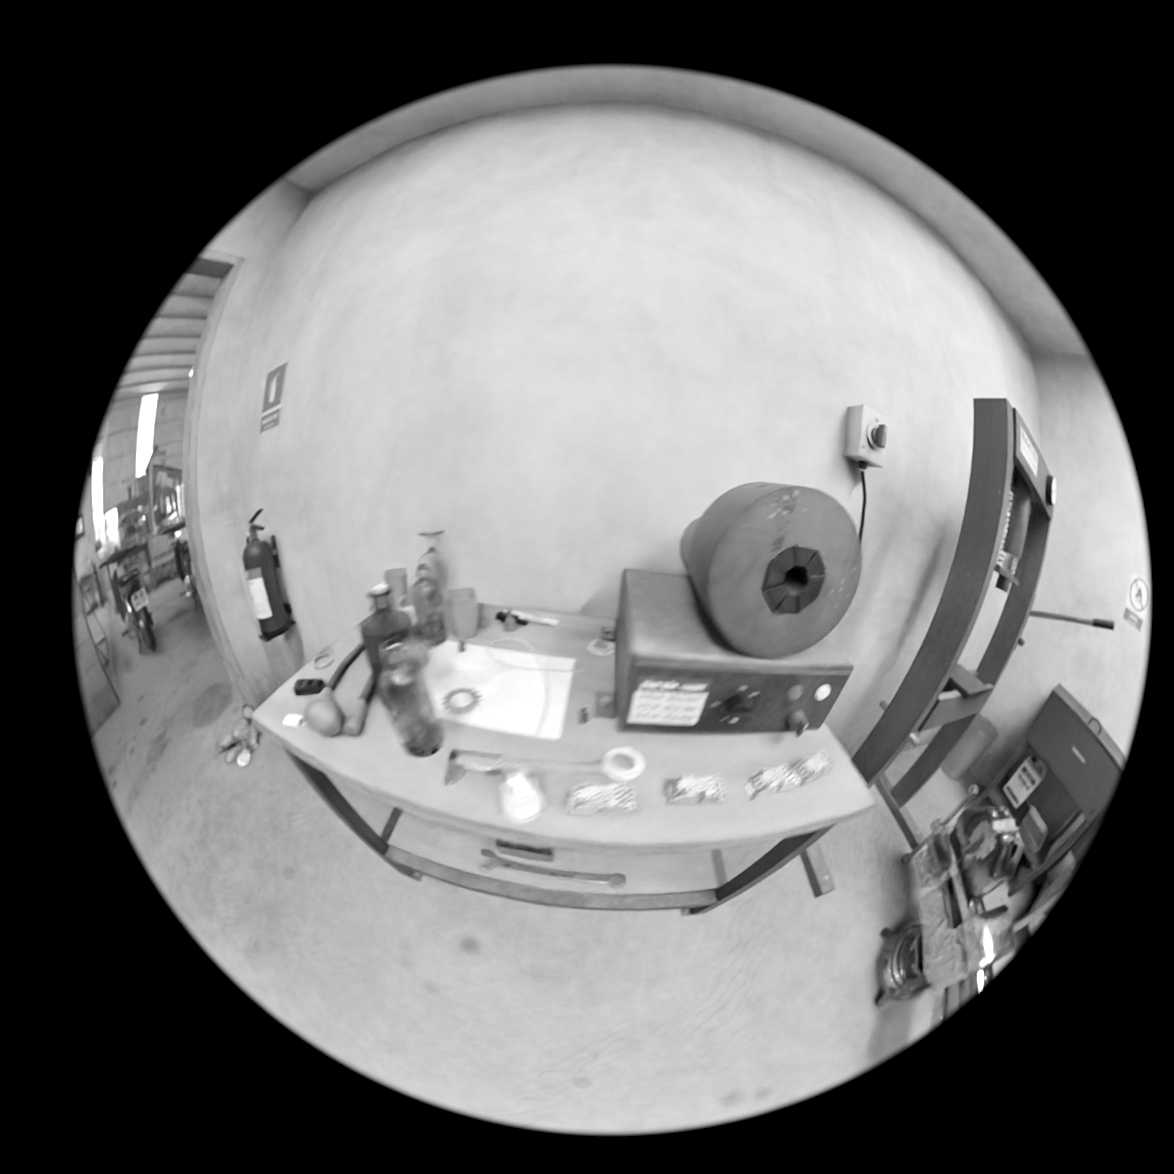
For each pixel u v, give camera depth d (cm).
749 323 49.6
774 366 54.0
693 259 42.2
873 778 60.6
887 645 85.5
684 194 29.8
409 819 60.8
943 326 32.9
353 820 41.5
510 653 58.5
